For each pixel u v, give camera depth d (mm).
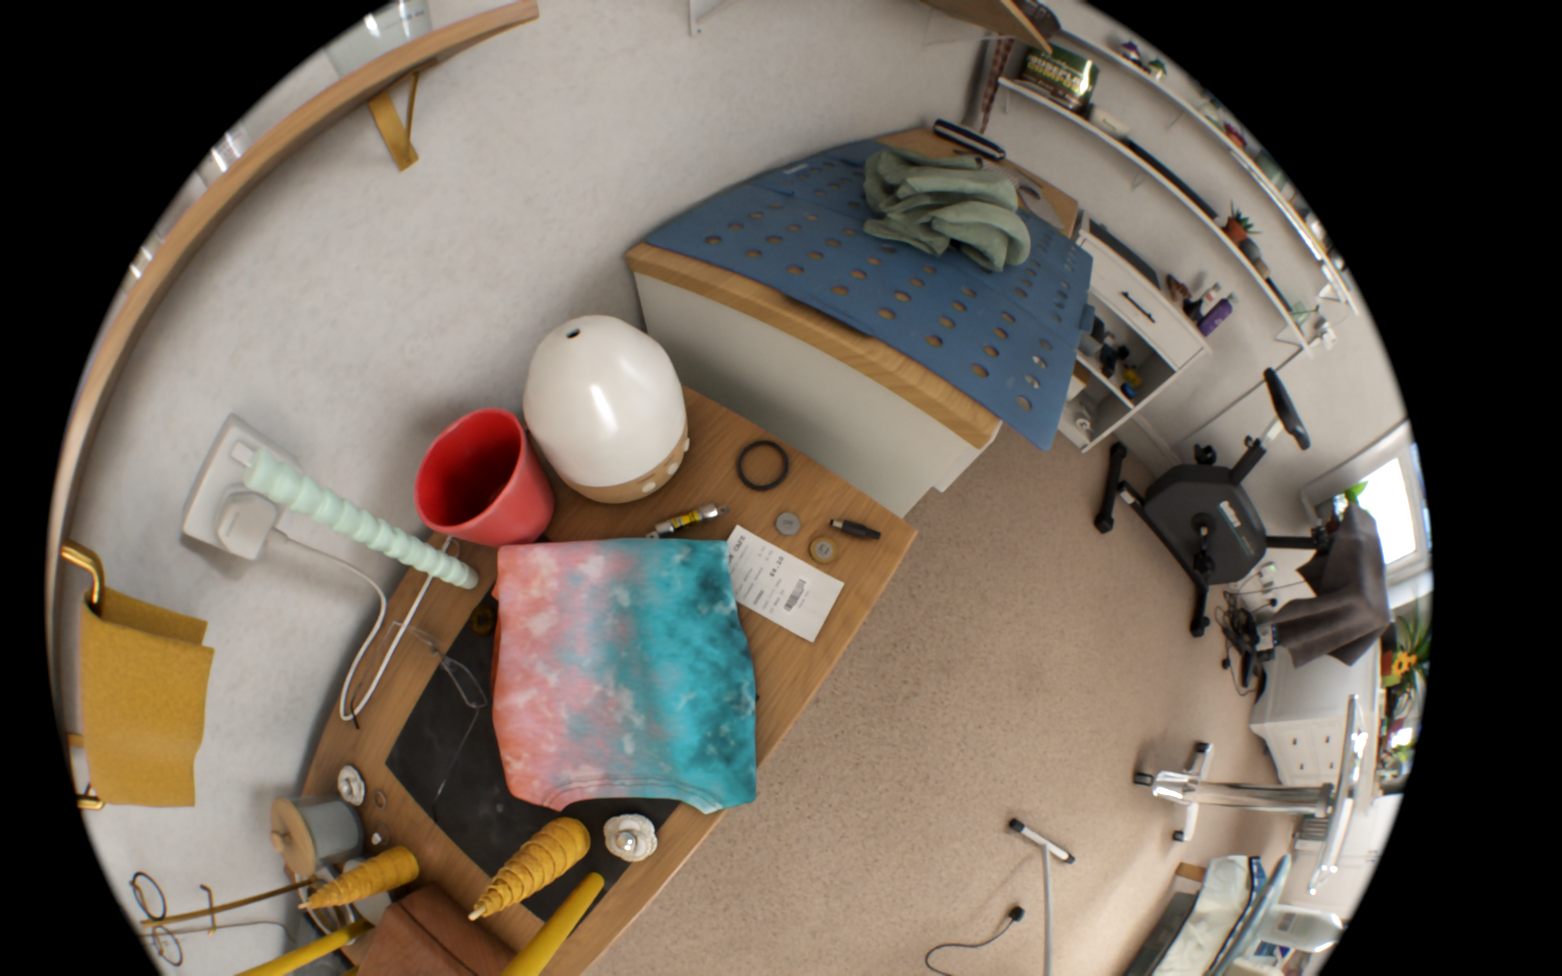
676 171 320
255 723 242
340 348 189
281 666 268
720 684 324
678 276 348
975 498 1221
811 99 317
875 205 355
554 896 296
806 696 338
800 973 920
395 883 256
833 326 323
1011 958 895
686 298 386
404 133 92
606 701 329
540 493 323
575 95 159
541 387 240
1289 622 607
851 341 319
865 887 983
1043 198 441
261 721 251
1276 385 362
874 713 1088
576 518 369
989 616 1142
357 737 321
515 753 309
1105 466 1270
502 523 292
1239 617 1141
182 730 94
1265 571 936
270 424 165
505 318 318
